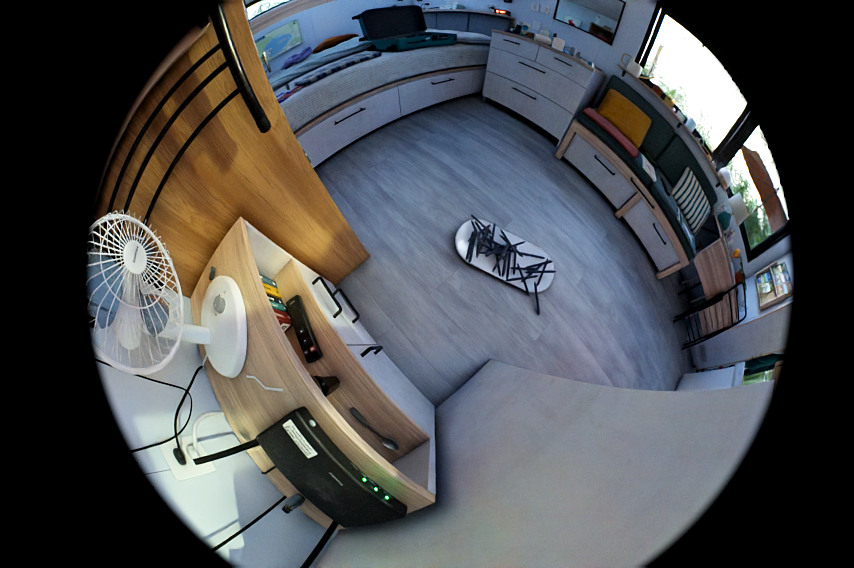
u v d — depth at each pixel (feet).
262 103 0.512
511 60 2.556
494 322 2.777
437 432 1.624
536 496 0.356
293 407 0.636
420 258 3.006
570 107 2.689
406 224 3.156
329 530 0.264
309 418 0.589
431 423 1.551
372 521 0.386
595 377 2.517
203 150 0.358
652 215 2.478
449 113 4.111
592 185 3.620
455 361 2.628
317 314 1.463
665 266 2.684
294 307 1.408
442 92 3.665
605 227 3.302
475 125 3.968
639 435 0.251
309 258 2.007
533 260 3.015
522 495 0.403
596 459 0.327
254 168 0.832
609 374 2.515
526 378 1.366
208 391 0.552
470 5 1.622
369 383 1.338
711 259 1.228
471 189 3.373
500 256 2.873
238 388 0.617
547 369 2.589
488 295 2.878
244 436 0.520
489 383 1.882
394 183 3.386
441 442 1.363
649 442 0.189
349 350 1.423
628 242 3.245
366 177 3.434
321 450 0.505
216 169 0.551
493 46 2.404
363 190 3.345
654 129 1.631
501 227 3.178
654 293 2.934
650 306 2.850
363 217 3.187
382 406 1.293
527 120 4.038
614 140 2.237
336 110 2.586
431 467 0.839
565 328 2.754
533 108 3.444
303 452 0.489
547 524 0.189
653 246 2.827
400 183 3.386
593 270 3.026
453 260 3.007
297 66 1.978
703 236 1.778
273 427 0.507
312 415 0.635
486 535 0.259
